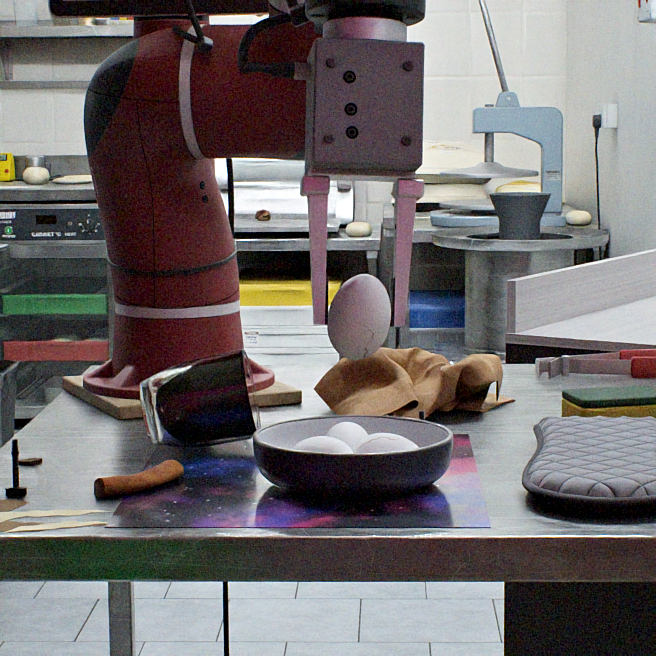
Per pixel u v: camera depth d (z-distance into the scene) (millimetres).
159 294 1771
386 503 1359
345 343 1095
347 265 6792
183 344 1776
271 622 3958
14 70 6725
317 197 1100
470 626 3916
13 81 6719
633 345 2426
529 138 5540
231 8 1754
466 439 1608
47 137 6758
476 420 1705
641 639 2478
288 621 3965
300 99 1631
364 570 1264
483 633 3865
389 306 1096
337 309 1090
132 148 1707
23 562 1271
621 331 2546
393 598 4141
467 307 5070
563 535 1258
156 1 1769
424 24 6649
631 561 1256
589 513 1323
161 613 4035
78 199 6085
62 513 1335
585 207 6025
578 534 1261
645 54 4608
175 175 1737
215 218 1791
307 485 1359
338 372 1763
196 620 3979
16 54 6716
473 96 6682
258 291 6091
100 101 1701
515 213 5001
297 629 3905
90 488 1422
